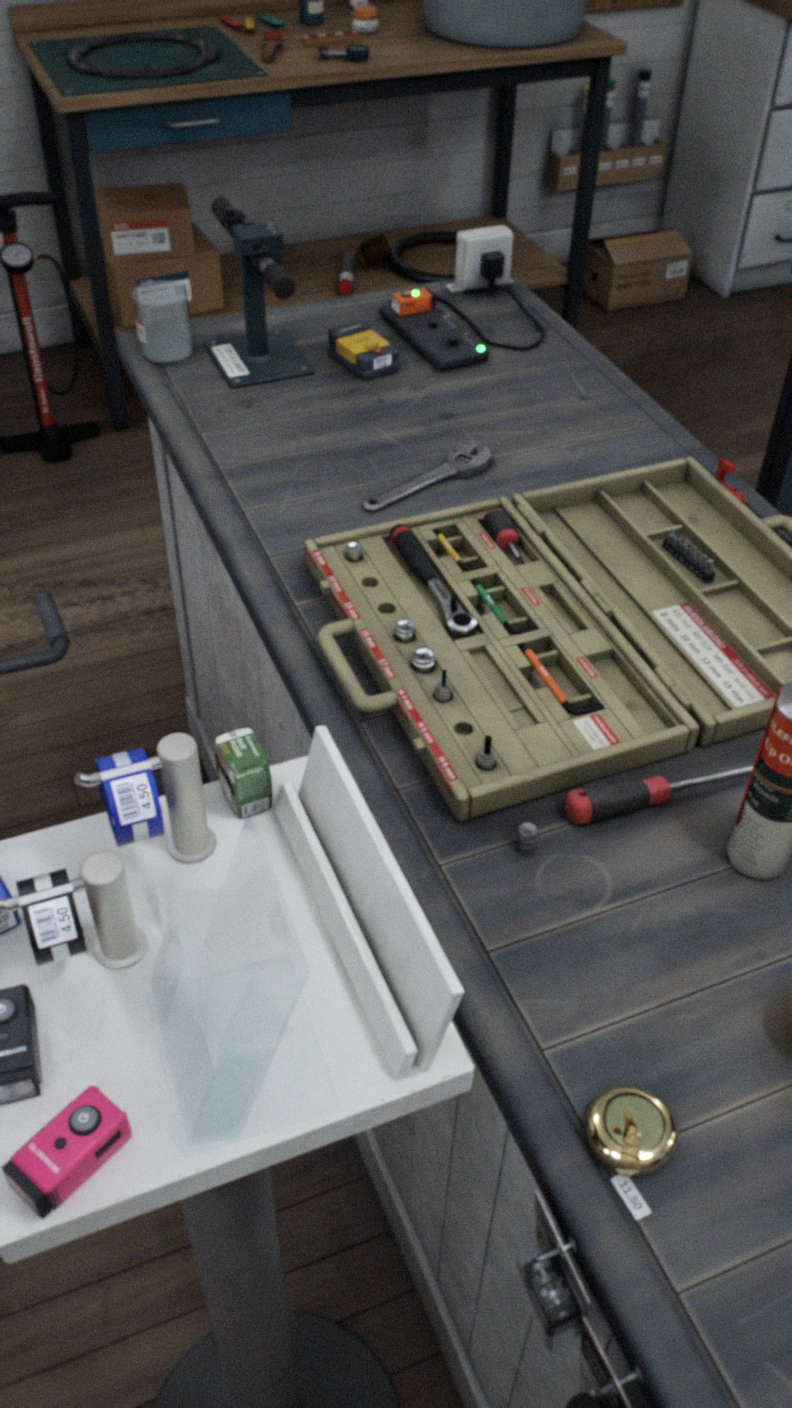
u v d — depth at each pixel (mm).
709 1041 965
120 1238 1701
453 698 1213
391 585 1347
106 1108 651
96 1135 640
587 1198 868
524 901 1064
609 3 3640
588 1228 853
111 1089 687
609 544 1451
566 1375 1110
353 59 2921
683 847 1114
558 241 4124
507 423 1670
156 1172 652
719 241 3957
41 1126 670
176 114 2828
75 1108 651
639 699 1237
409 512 1506
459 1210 1345
